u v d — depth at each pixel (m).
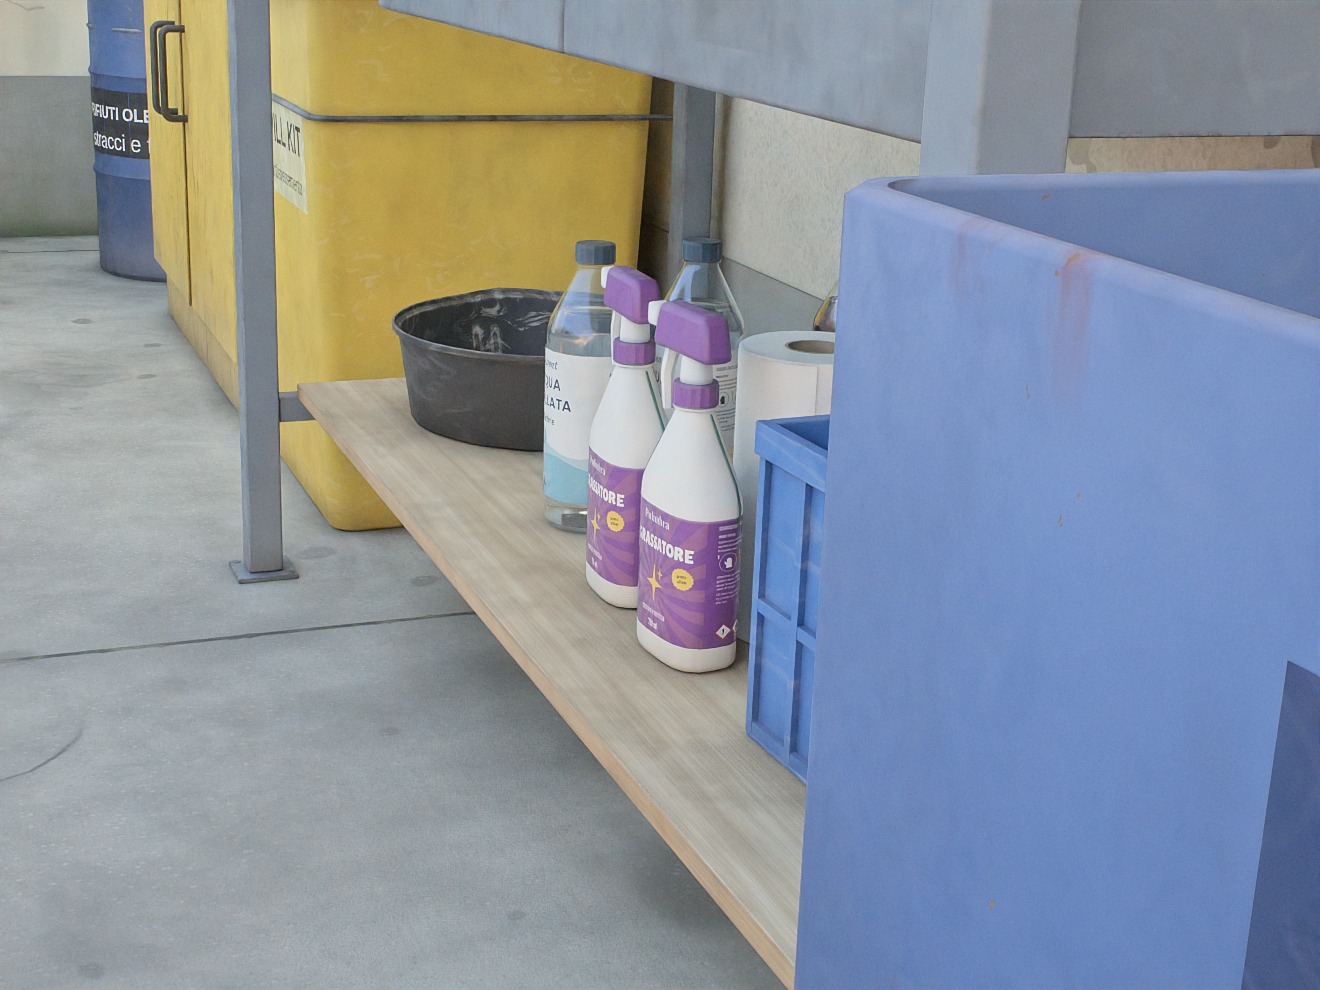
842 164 2.046
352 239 2.289
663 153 2.517
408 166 2.285
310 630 2.086
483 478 1.853
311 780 1.733
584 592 1.556
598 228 2.401
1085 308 0.416
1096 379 0.414
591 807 1.701
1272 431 0.362
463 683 1.960
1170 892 0.403
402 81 2.250
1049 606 0.438
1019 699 0.453
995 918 0.471
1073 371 0.422
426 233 2.320
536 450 1.947
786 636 1.242
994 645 0.462
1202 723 0.388
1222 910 0.387
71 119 4.310
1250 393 0.367
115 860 1.578
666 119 2.369
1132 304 0.400
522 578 1.583
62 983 1.398
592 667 1.404
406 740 1.823
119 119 3.827
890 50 0.761
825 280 2.105
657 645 1.414
